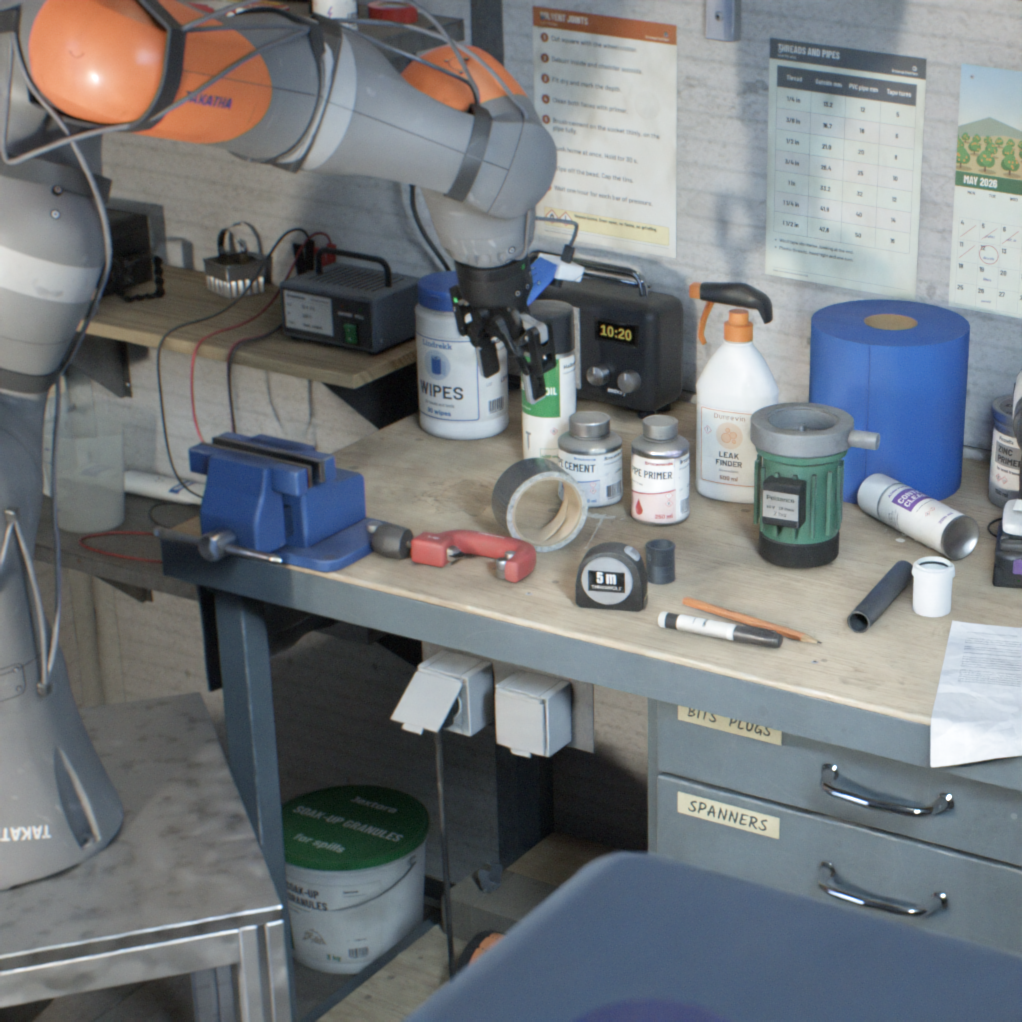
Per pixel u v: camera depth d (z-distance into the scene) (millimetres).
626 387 2909
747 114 2840
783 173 2846
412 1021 928
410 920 3379
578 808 3367
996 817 2258
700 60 2839
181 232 3272
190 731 2389
